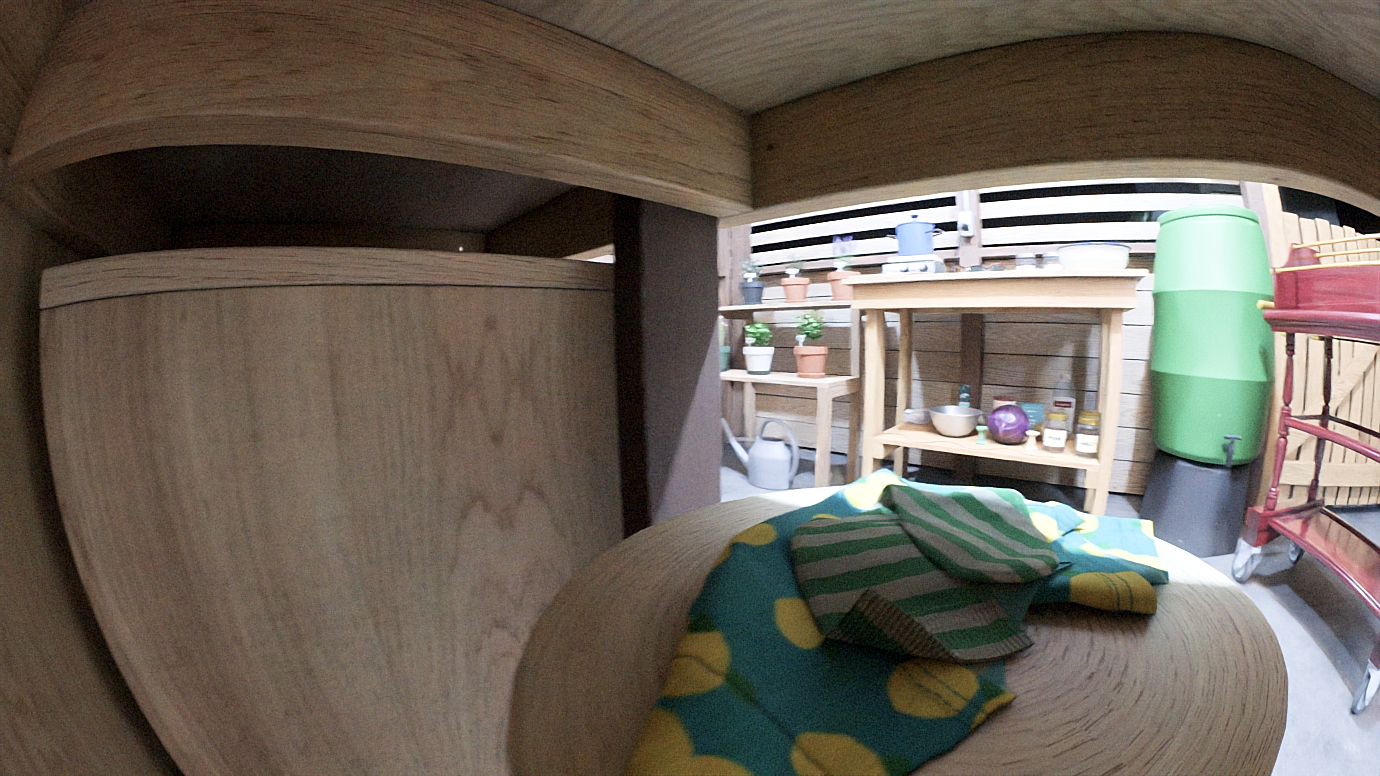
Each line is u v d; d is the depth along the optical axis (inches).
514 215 26.05
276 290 8.42
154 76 3.14
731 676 4.63
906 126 10.73
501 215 25.77
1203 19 4.14
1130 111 6.78
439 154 8.33
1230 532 32.15
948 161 10.13
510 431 13.33
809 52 10.30
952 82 9.66
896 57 10.09
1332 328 13.79
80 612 3.69
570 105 9.40
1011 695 4.08
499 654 13.04
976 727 3.80
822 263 90.15
